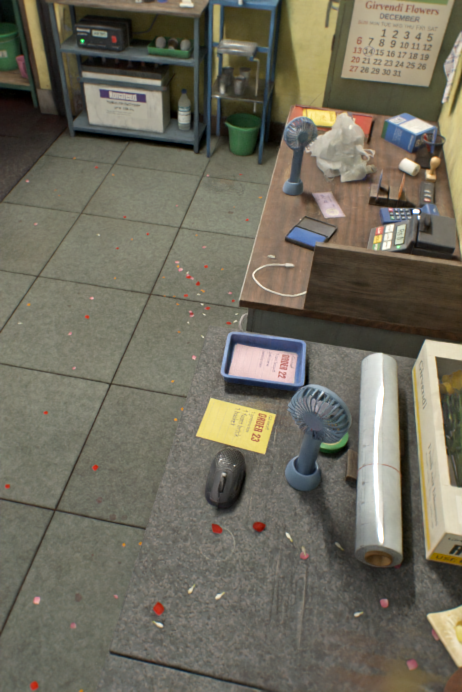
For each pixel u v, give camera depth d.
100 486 1.906
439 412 1.026
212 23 2.971
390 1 2.001
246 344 1.276
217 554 0.939
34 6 3.407
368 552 0.899
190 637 0.849
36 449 2.000
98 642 1.569
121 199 3.161
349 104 2.286
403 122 2.059
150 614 0.870
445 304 1.334
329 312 1.424
